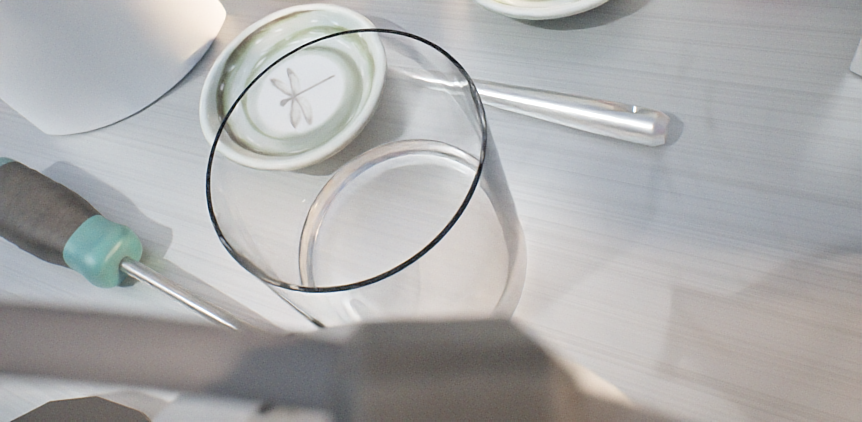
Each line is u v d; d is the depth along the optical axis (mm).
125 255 290
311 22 348
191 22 365
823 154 246
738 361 212
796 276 223
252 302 274
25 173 323
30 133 380
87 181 343
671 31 300
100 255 283
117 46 335
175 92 367
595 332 230
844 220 230
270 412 63
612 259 244
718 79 278
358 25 330
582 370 81
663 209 250
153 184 329
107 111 356
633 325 228
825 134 251
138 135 354
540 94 284
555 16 298
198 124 347
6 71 323
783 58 276
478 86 299
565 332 232
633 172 263
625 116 263
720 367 213
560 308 238
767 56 278
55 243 292
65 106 347
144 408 258
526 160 279
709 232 240
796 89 265
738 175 250
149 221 315
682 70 286
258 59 348
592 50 306
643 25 306
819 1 288
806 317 215
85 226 295
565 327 233
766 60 277
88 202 315
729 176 251
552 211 262
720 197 247
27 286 311
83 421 249
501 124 294
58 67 326
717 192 248
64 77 332
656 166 261
